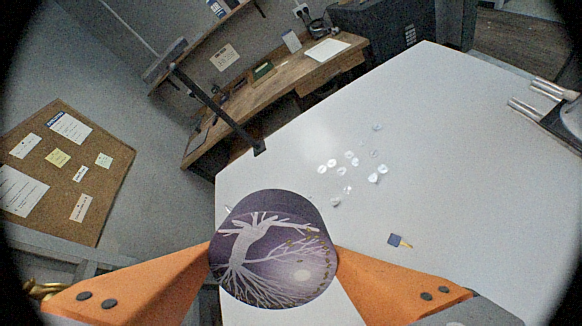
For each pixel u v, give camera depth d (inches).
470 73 15.79
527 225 7.36
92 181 22.07
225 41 45.73
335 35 40.82
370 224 14.45
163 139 44.47
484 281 7.51
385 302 1.98
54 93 19.29
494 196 9.67
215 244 3.53
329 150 21.35
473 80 15.18
